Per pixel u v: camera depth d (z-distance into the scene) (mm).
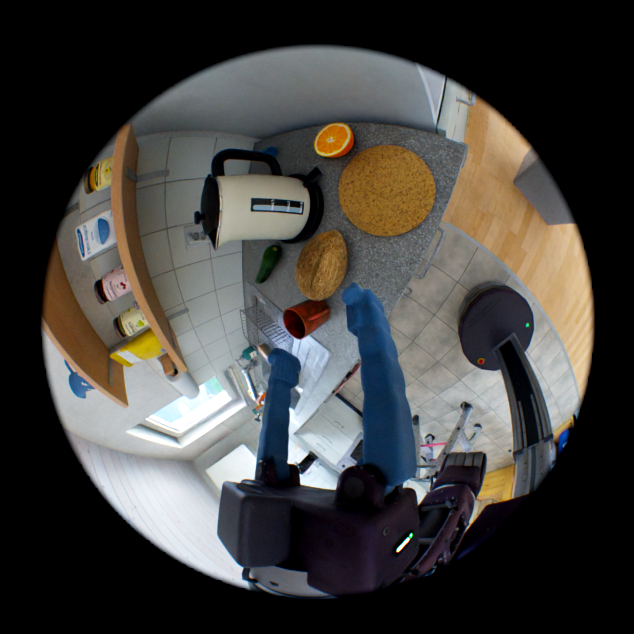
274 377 139
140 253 222
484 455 91
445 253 744
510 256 421
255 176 184
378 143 147
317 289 273
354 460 1416
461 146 67
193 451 1122
